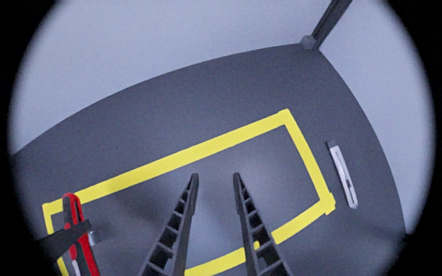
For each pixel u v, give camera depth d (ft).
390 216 0.789
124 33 0.635
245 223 0.218
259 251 0.172
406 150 0.745
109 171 0.826
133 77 0.967
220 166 0.882
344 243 0.739
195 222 0.773
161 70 1.037
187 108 0.992
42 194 0.705
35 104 0.615
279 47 1.257
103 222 0.720
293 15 0.929
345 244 0.737
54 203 0.703
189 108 0.993
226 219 0.787
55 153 0.822
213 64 1.130
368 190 0.865
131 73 0.924
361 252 0.706
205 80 1.074
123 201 0.777
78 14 0.400
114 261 0.645
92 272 0.299
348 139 0.992
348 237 0.753
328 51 1.217
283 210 0.815
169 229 0.199
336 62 1.189
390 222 0.771
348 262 0.688
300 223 0.790
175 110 0.983
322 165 0.915
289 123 0.998
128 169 0.841
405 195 0.775
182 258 0.181
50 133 0.867
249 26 0.941
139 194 0.799
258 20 0.907
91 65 0.691
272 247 0.175
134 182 0.819
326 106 1.073
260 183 0.862
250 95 1.053
